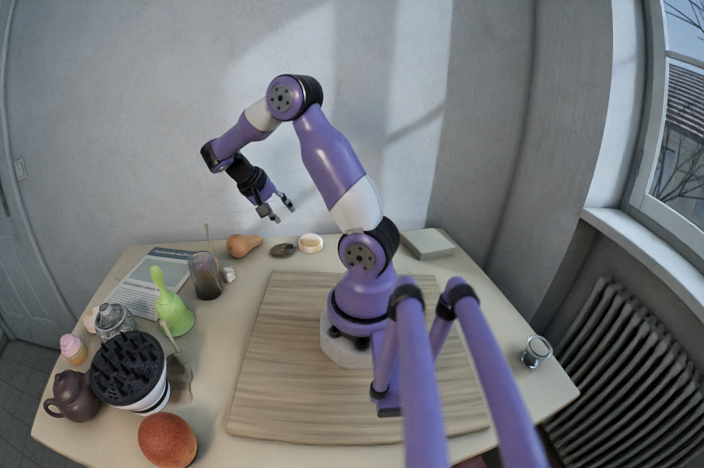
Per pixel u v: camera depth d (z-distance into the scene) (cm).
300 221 87.2
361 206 34.0
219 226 82.2
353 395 39.1
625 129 51.9
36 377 70.7
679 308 35.8
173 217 77.1
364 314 39.9
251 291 61.2
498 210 101.0
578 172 63.5
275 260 72.6
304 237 78.1
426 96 73.8
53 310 81.3
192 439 26.4
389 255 35.4
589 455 47.7
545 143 75.3
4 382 50.8
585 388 66.5
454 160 86.4
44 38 30.6
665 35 24.6
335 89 68.7
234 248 68.7
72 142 54.6
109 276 58.9
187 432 26.4
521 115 81.5
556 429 69.9
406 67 68.4
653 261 38.1
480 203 97.5
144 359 31.6
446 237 88.6
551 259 77.7
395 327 22.4
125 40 45.9
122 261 65.6
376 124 76.0
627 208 65.1
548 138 73.5
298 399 37.8
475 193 94.7
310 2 54.4
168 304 45.2
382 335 39.6
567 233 70.3
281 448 31.3
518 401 9.4
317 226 89.3
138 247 72.8
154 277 42.3
